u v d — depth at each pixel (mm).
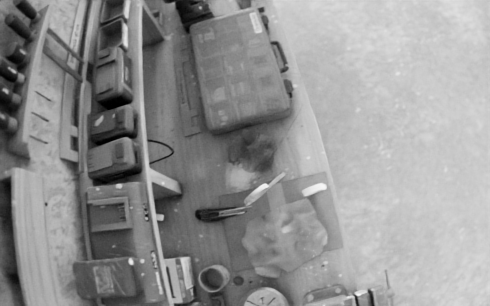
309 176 884
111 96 665
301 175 894
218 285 832
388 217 1599
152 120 1021
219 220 891
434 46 1856
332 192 865
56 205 521
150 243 591
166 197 933
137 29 801
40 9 532
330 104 1847
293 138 929
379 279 1503
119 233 568
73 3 695
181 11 1007
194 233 890
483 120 1641
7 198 381
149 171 685
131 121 667
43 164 508
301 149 916
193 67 1057
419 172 1638
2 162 386
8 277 308
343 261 802
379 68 1868
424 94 1768
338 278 790
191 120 997
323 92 1876
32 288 322
